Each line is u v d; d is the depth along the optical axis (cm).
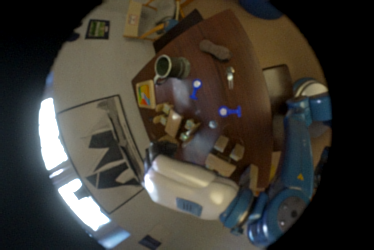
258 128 32.3
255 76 27.4
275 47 61.4
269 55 69.7
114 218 49.7
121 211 57.6
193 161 57.6
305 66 46.0
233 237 68.3
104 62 63.7
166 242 77.5
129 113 84.0
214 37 29.7
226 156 44.0
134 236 54.3
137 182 77.6
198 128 48.2
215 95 38.4
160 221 84.0
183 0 78.6
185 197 11.4
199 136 49.4
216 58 32.8
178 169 12.3
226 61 30.0
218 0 65.7
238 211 7.9
